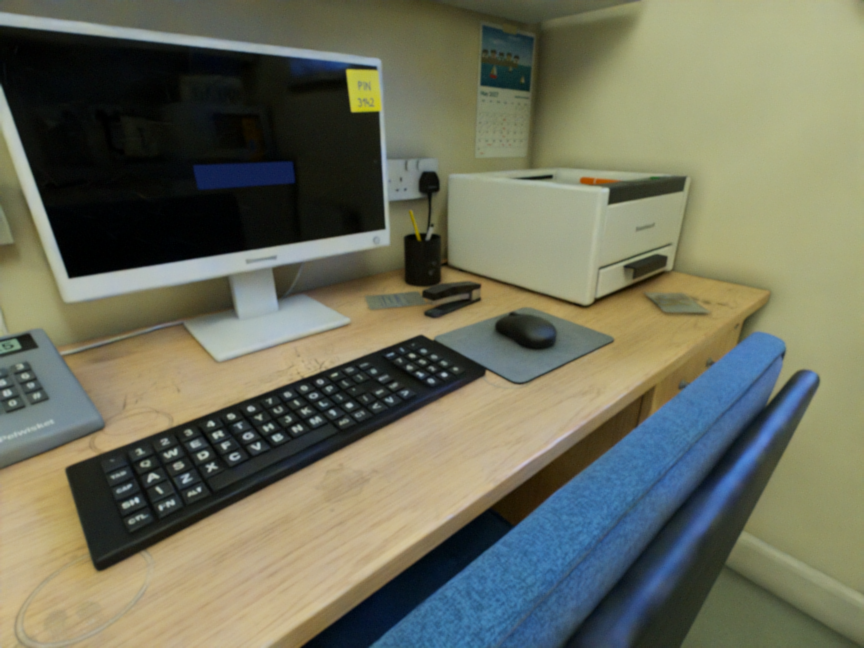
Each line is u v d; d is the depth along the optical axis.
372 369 0.589
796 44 0.826
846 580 1.001
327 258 0.971
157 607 0.315
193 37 0.573
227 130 0.627
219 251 0.667
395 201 1.043
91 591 0.326
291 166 0.699
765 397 0.345
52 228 0.535
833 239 0.861
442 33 0.993
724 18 0.893
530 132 1.276
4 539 0.368
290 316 0.785
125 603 0.318
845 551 0.988
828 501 0.986
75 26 0.499
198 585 0.331
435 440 0.487
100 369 0.633
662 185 0.905
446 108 1.060
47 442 0.466
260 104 0.644
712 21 0.909
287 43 0.793
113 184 0.561
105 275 0.584
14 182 0.619
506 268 0.963
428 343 0.668
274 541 0.367
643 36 1.008
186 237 0.632
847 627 1.012
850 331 0.879
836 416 0.933
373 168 0.795
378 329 0.763
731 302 0.886
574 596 0.178
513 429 0.505
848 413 0.917
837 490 0.968
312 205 0.741
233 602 0.319
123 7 0.639
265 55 0.630
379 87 0.756
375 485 0.425
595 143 1.157
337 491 0.418
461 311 0.840
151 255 0.611
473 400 0.560
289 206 0.716
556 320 0.790
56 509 0.398
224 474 0.414
